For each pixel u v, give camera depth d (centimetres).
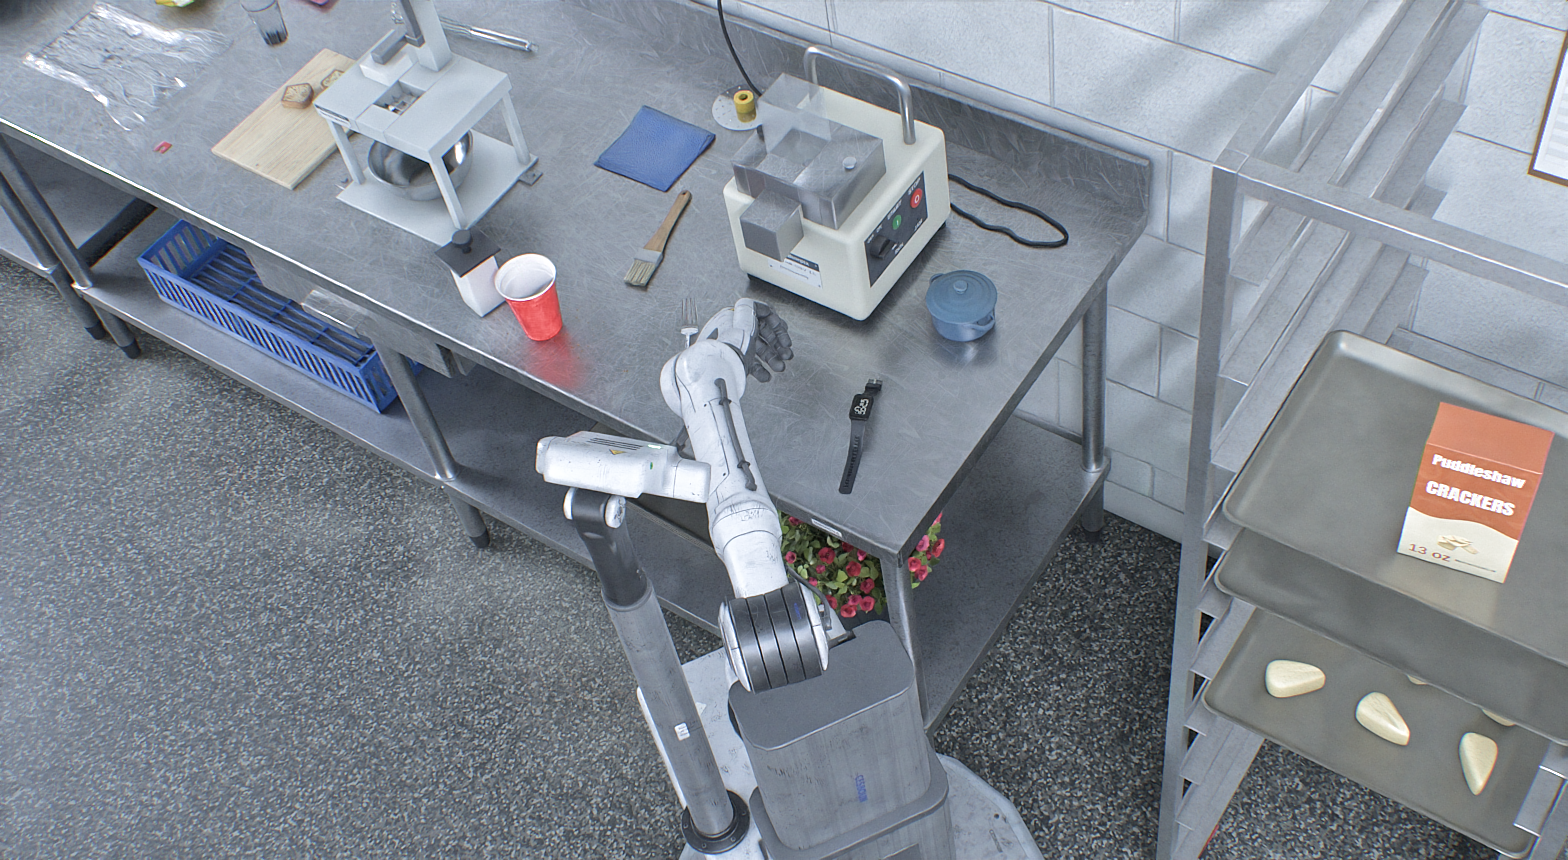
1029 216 279.2
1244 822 308.4
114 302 385.5
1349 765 238.6
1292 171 160.4
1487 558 197.6
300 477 381.9
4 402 406.2
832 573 291.3
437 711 342.2
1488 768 232.0
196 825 333.7
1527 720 206.1
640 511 329.9
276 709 347.1
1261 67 244.5
